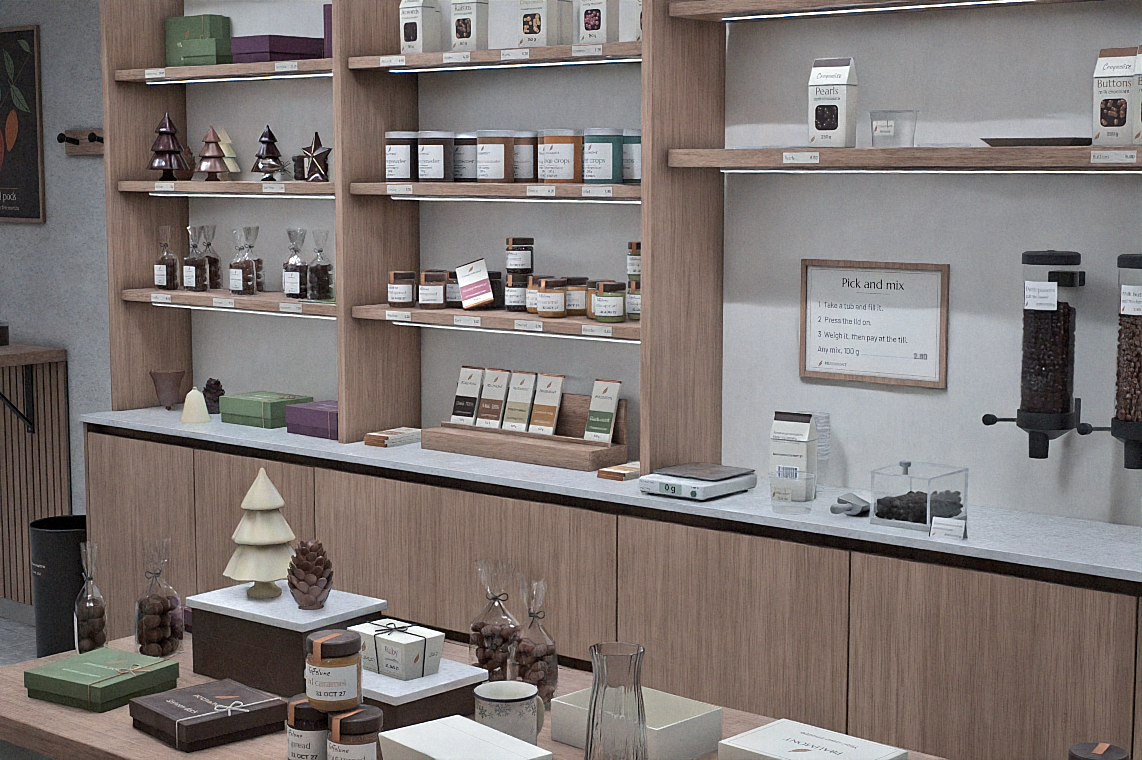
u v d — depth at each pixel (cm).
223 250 541.0
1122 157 334.5
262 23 520.7
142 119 534.0
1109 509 368.2
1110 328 364.6
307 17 508.3
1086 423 347.2
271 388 532.6
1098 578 335.2
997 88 375.7
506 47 461.6
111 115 525.6
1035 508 378.7
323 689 228.4
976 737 349.3
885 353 397.6
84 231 587.8
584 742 243.1
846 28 397.4
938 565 351.5
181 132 545.3
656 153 401.0
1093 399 368.3
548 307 432.0
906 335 393.8
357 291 471.3
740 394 424.5
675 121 405.4
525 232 463.1
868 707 364.5
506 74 462.4
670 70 402.6
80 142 581.7
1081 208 366.2
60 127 591.1
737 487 398.1
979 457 386.0
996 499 384.3
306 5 508.1
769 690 379.8
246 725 247.2
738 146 397.6
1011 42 372.8
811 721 373.7
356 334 472.2
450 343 483.8
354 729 226.2
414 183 451.3
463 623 436.2
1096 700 332.6
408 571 446.9
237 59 494.8
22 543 625.3
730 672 386.0
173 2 539.4
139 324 538.8
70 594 563.5
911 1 361.3
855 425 405.1
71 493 605.4
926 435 393.7
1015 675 342.8
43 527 579.2
